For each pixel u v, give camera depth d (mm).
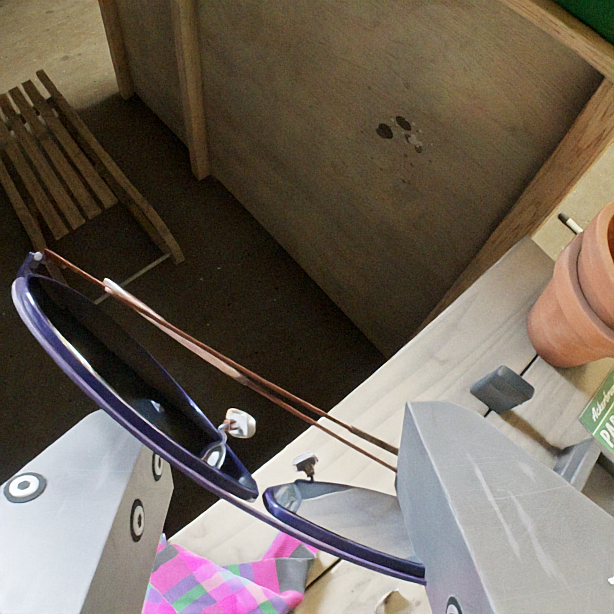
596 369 425
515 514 67
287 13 734
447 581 68
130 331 1227
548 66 449
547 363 423
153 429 77
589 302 330
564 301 345
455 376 408
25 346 1172
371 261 1019
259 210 1342
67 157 1476
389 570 79
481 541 63
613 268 294
